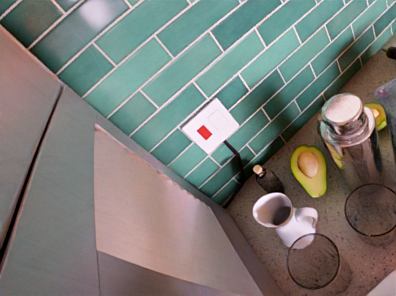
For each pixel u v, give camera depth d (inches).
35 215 4.68
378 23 24.22
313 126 23.64
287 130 23.36
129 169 11.31
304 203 18.93
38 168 5.85
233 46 17.30
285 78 20.77
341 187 18.28
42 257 4.07
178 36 15.17
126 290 5.25
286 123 22.92
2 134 5.45
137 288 5.61
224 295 8.88
